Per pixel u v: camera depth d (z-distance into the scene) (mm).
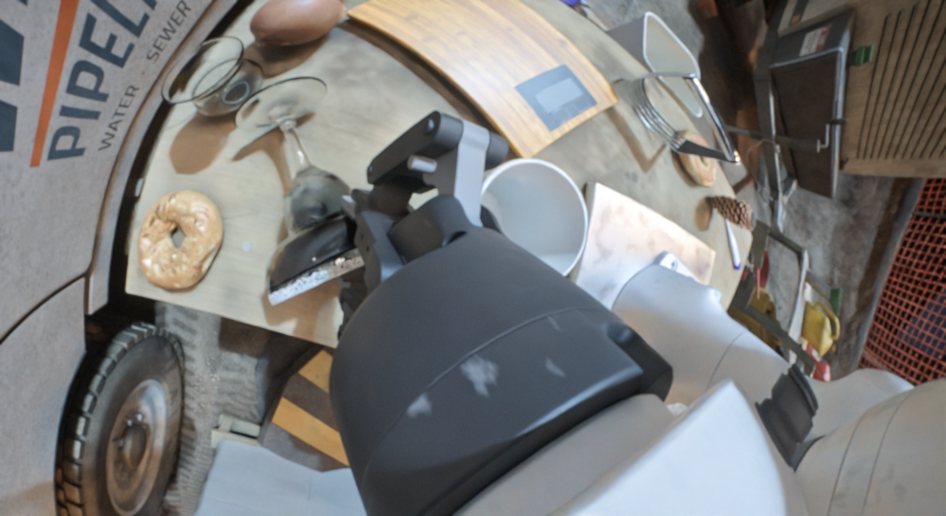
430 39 114
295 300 255
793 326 397
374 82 151
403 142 76
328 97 154
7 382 119
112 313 802
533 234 201
